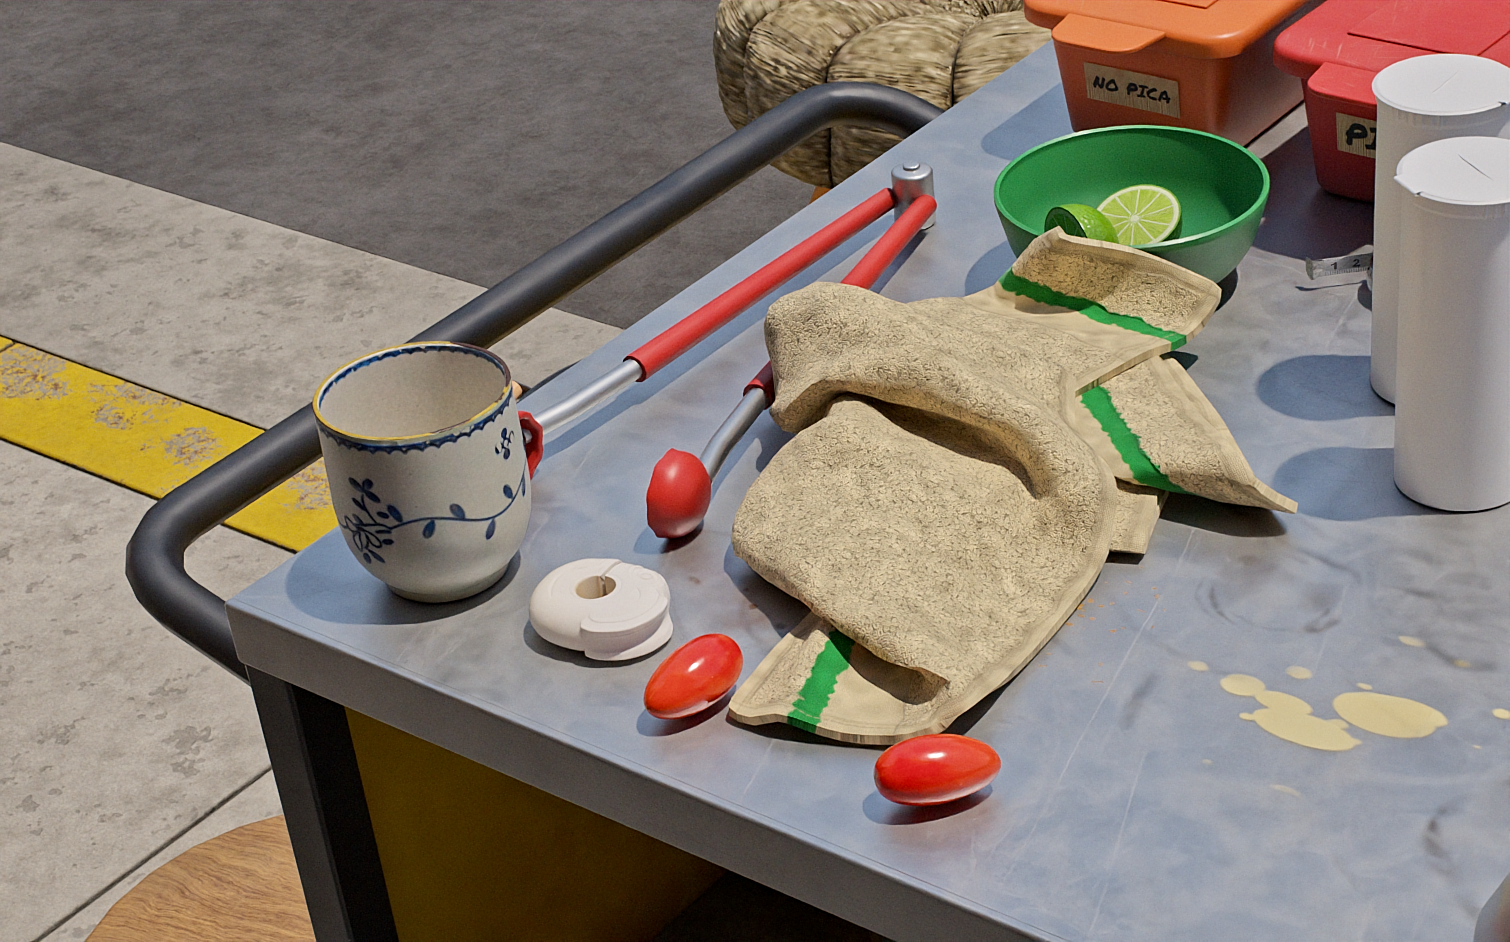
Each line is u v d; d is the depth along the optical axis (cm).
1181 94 128.5
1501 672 96.9
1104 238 118.1
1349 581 102.2
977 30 256.0
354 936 116.4
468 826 123.5
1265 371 115.0
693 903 139.7
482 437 102.4
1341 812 91.5
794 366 111.0
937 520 103.3
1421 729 94.6
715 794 95.4
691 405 117.3
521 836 126.9
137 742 249.6
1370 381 113.2
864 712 97.6
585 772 98.8
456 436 101.6
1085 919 88.4
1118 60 129.6
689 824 96.4
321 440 103.7
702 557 107.6
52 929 230.0
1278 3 126.9
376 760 117.2
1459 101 104.0
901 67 253.1
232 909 165.6
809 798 94.7
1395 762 93.4
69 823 240.8
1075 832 91.9
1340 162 125.5
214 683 256.0
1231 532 105.5
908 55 253.3
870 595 99.9
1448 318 100.6
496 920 127.2
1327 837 90.6
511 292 137.5
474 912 125.7
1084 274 115.7
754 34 264.4
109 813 241.4
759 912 138.6
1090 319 116.1
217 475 125.4
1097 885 89.7
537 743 99.7
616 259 142.3
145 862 236.1
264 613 107.3
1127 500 106.4
